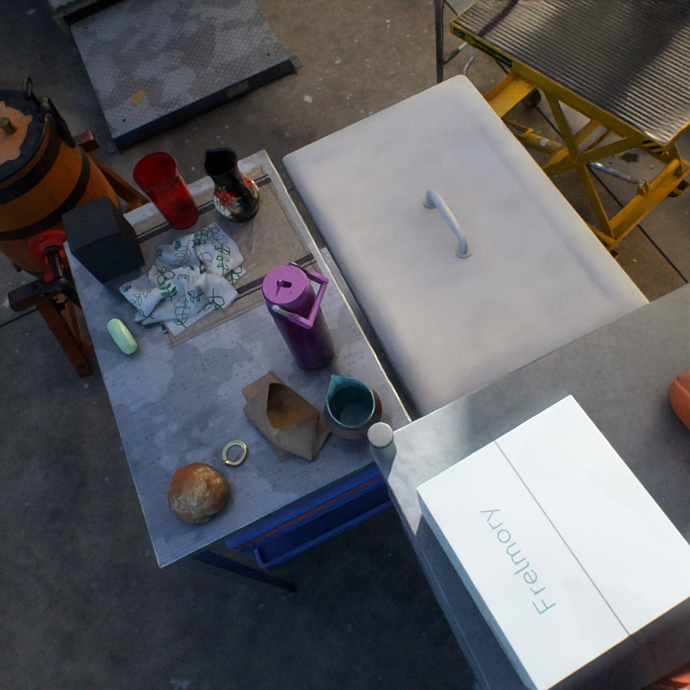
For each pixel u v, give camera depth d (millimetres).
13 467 2140
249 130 2636
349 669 1738
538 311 1205
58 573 1966
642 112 1598
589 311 1188
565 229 1267
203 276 1244
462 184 1354
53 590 1946
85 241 1233
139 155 2666
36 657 1870
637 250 2148
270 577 1650
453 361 1187
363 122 1462
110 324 1252
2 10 3231
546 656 601
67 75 2947
